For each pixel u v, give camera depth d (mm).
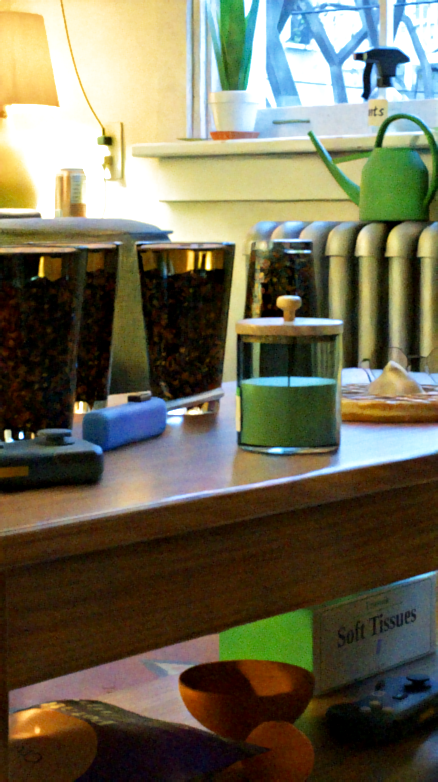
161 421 1318
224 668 1527
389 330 2796
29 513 976
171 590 1086
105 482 1091
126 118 3442
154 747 1226
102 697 1603
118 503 1011
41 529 946
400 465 1210
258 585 1153
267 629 1626
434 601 1760
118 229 2816
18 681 989
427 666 1713
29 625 993
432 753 1434
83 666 1029
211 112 3316
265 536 1156
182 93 3314
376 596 1673
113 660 1049
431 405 1411
